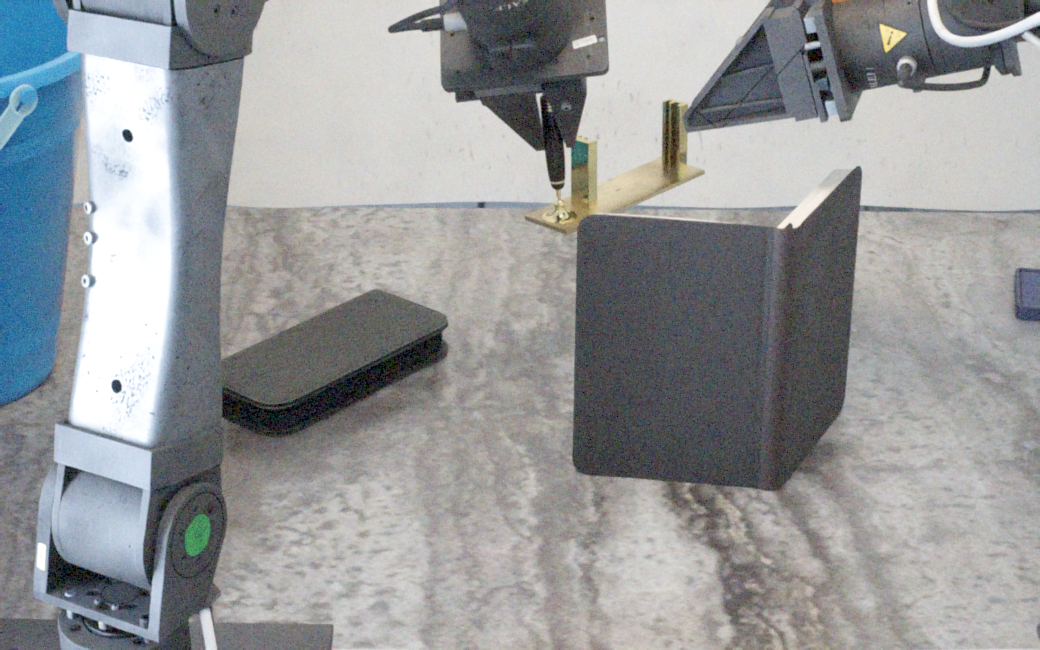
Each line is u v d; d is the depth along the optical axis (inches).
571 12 52.80
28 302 57.37
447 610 49.99
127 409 40.41
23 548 52.09
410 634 49.09
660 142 70.41
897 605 50.26
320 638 46.36
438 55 69.26
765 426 54.19
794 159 70.78
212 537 41.94
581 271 53.20
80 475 41.28
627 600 50.43
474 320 63.59
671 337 53.63
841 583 51.11
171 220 39.39
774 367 53.44
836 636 49.12
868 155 70.84
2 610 49.65
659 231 52.48
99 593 42.17
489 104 53.83
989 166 70.66
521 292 65.33
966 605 50.25
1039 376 60.70
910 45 52.06
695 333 53.49
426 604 50.20
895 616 49.85
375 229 69.44
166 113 38.53
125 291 40.27
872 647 48.72
